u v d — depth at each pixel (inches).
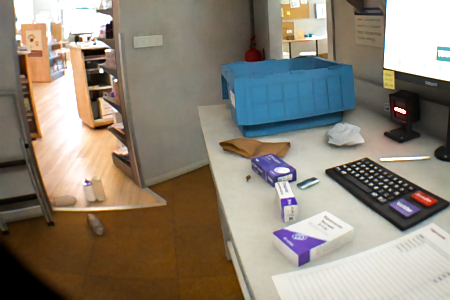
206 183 87.30
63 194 68.06
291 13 287.37
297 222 19.58
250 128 38.27
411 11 29.54
